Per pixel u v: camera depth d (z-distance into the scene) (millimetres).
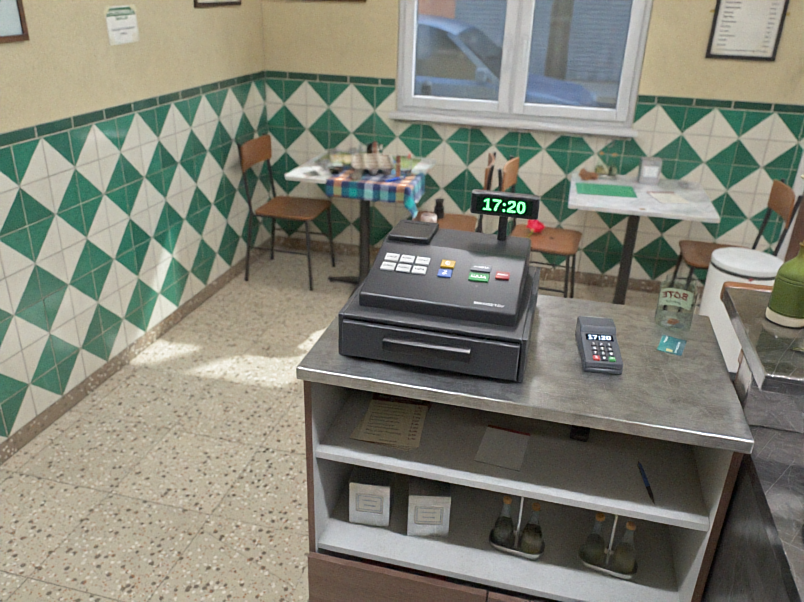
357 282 4178
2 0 2289
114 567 2137
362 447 1599
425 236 1600
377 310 1459
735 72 3647
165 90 3277
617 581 1615
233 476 2546
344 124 4294
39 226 2598
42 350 2699
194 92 3526
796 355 1344
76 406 2927
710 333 1642
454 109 4103
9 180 2429
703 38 3621
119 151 3001
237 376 3189
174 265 3555
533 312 1527
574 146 4002
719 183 3886
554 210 4181
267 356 3367
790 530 1112
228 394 3048
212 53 3649
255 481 2524
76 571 2118
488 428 1677
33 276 2601
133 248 3194
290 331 3615
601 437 1665
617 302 3813
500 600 1582
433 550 1686
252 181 4316
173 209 3478
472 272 1505
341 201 4508
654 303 4090
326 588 1710
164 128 3309
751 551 1219
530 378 1425
